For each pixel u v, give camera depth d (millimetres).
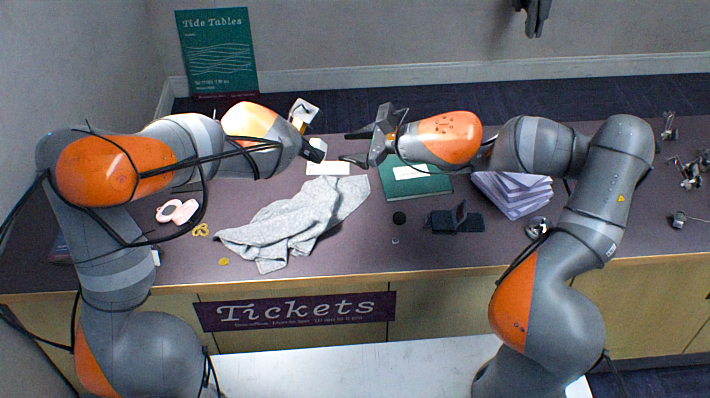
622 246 1700
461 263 1668
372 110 3605
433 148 1415
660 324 2050
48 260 1697
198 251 1712
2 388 1710
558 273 1200
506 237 1731
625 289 1870
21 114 1910
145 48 3247
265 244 1699
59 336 1863
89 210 977
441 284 1781
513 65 3716
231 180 1914
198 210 1825
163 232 1765
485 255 1686
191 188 1889
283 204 1818
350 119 3548
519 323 1179
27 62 1963
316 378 1539
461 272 1668
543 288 1184
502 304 1212
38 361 1926
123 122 2849
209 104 3674
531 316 1167
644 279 1835
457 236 1737
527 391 1299
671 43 3685
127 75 2938
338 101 3673
